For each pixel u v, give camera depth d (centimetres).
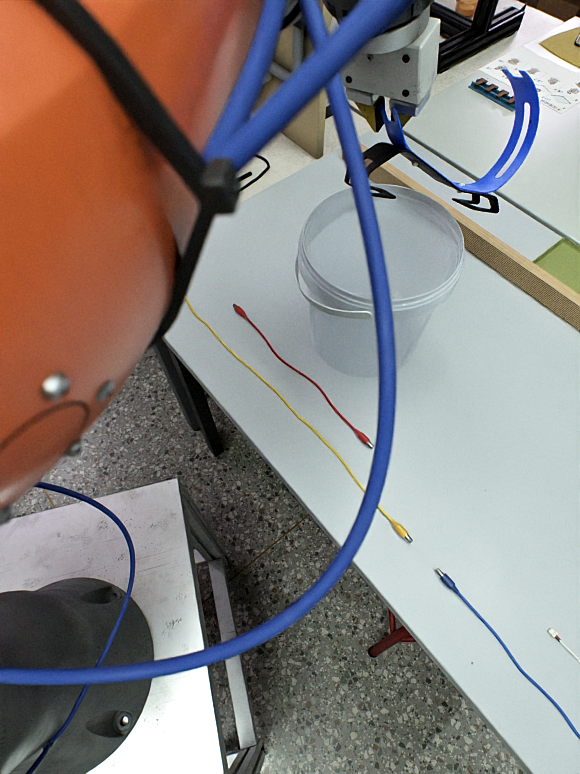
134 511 77.4
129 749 62.5
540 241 84.6
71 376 7.2
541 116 101.7
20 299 5.8
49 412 7.1
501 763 111.9
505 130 99.7
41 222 5.7
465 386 71.0
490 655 54.4
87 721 55.2
